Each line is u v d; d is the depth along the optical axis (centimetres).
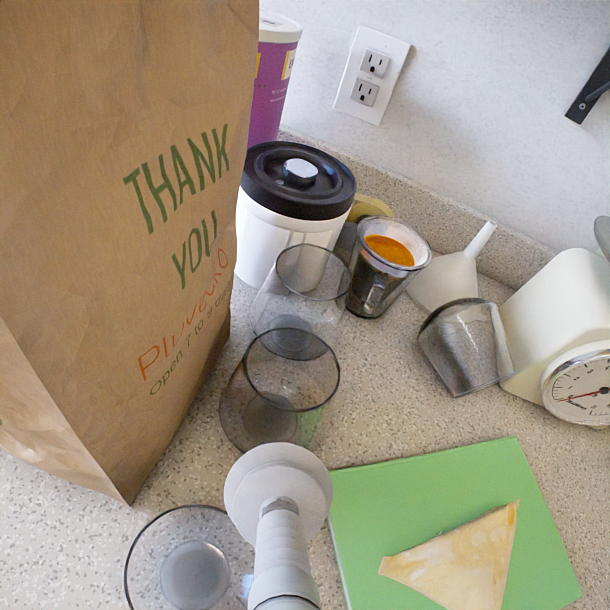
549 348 36.2
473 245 43.6
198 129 14.9
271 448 14.5
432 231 54.4
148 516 25.9
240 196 35.9
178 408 24.5
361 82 44.6
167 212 14.0
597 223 35.2
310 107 49.9
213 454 30.1
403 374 40.3
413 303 47.9
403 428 36.1
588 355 32.6
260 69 34.6
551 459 38.1
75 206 10.3
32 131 8.2
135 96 11.1
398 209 53.9
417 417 37.3
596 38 32.3
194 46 12.6
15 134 7.8
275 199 33.3
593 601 28.8
